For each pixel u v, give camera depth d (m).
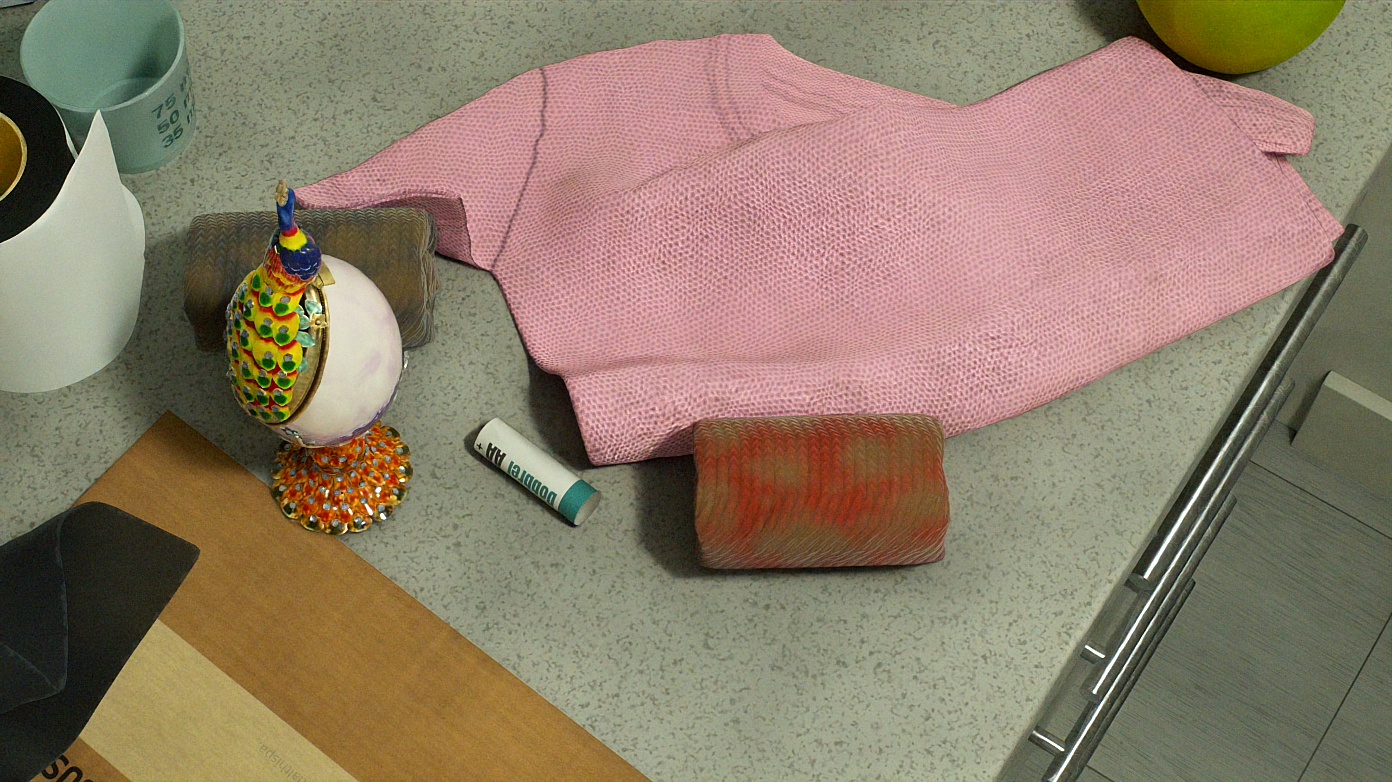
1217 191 0.823
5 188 0.797
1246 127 0.836
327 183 0.847
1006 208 0.811
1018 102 0.853
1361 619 1.718
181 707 0.752
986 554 0.778
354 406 0.707
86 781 0.741
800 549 0.740
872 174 0.803
